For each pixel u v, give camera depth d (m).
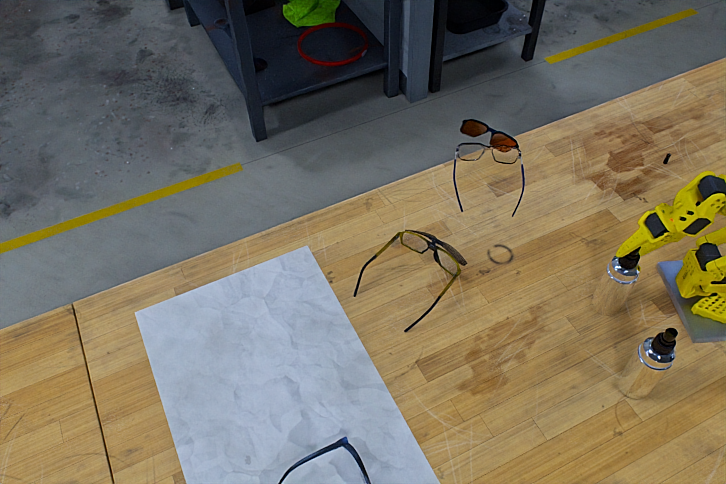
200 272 1.151
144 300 1.114
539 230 1.197
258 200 2.349
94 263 2.177
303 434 0.952
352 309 1.093
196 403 0.988
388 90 2.680
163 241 2.232
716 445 0.928
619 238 1.180
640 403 0.972
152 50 2.979
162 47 2.993
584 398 0.980
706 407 0.966
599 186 1.266
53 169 2.478
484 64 2.852
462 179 1.287
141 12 3.193
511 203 1.242
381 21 2.658
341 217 1.228
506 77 2.788
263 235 1.204
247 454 0.935
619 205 1.232
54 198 2.378
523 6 3.151
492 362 1.022
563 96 2.696
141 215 2.314
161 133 2.600
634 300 1.092
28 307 2.066
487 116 2.624
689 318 1.050
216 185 2.403
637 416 0.959
